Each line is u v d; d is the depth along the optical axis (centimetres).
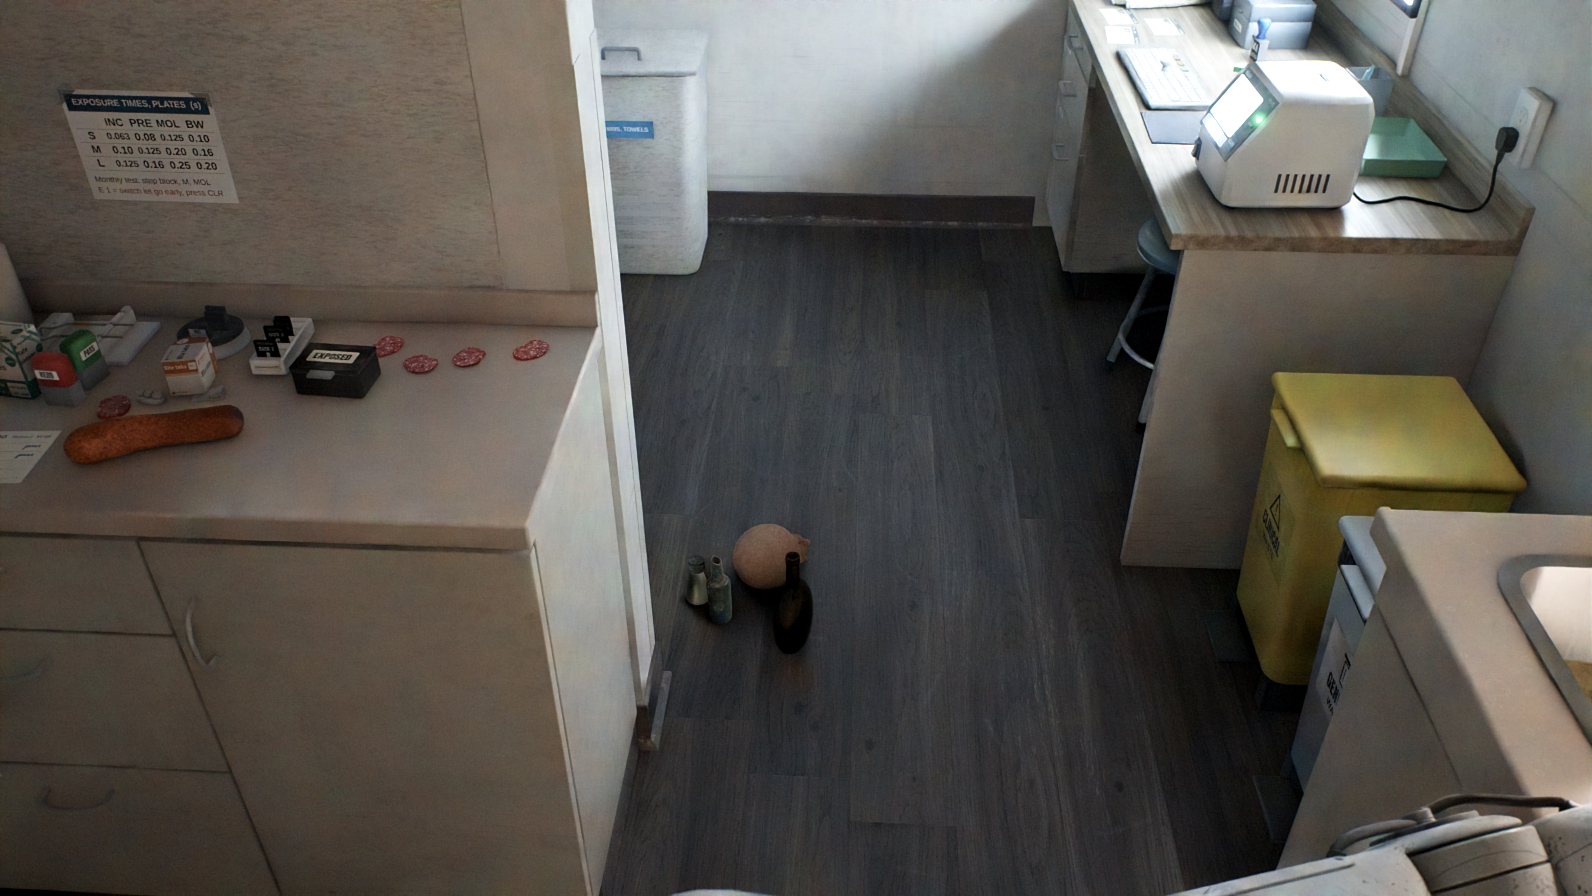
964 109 370.7
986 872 201.0
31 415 156.0
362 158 161.3
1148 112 261.1
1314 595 209.0
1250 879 58.1
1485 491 193.0
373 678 155.6
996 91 366.9
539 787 166.0
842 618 248.9
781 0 355.6
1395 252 215.2
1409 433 202.0
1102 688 233.0
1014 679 235.1
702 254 375.6
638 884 199.9
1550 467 202.9
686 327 342.6
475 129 157.9
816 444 297.3
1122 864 201.9
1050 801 212.2
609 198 175.8
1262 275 219.9
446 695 156.5
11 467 147.0
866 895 197.8
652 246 361.8
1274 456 217.9
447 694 156.4
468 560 142.8
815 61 365.2
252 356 162.3
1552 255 204.1
